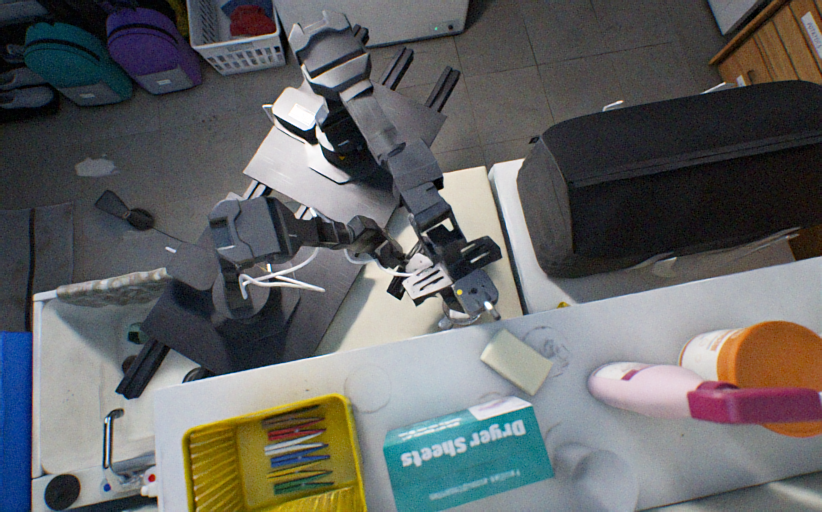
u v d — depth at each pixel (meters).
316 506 0.499
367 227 0.813
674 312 0.596
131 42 1.921
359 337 1.037
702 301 0.600
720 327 0.591
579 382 0.574
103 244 2.097
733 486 0.545
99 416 1.297
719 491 0.544
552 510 0.538
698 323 0.592
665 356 0.582
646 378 0.458
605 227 0.821
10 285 2.044
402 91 2.295
